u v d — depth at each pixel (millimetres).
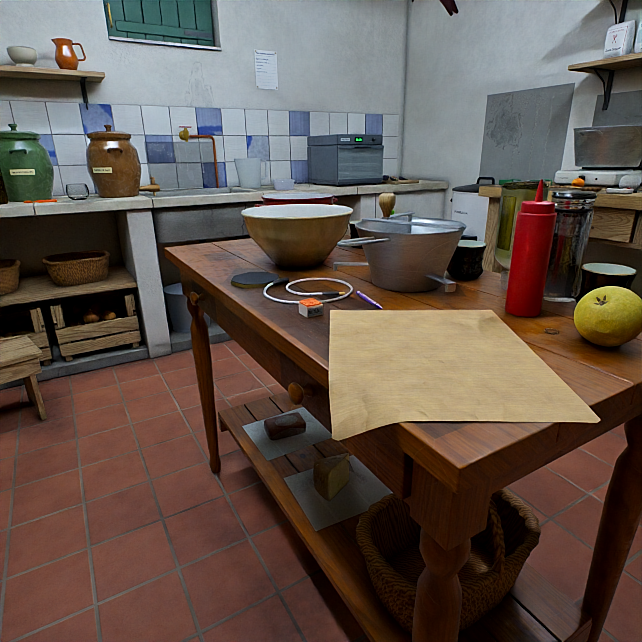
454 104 2922
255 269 1042
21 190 2053
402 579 739
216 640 1013
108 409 1947
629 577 1147
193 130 2637
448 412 453
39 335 2160
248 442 1344
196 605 1092
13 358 1741
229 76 2657
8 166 1995
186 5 2512
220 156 2758
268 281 906
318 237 972
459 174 2995
